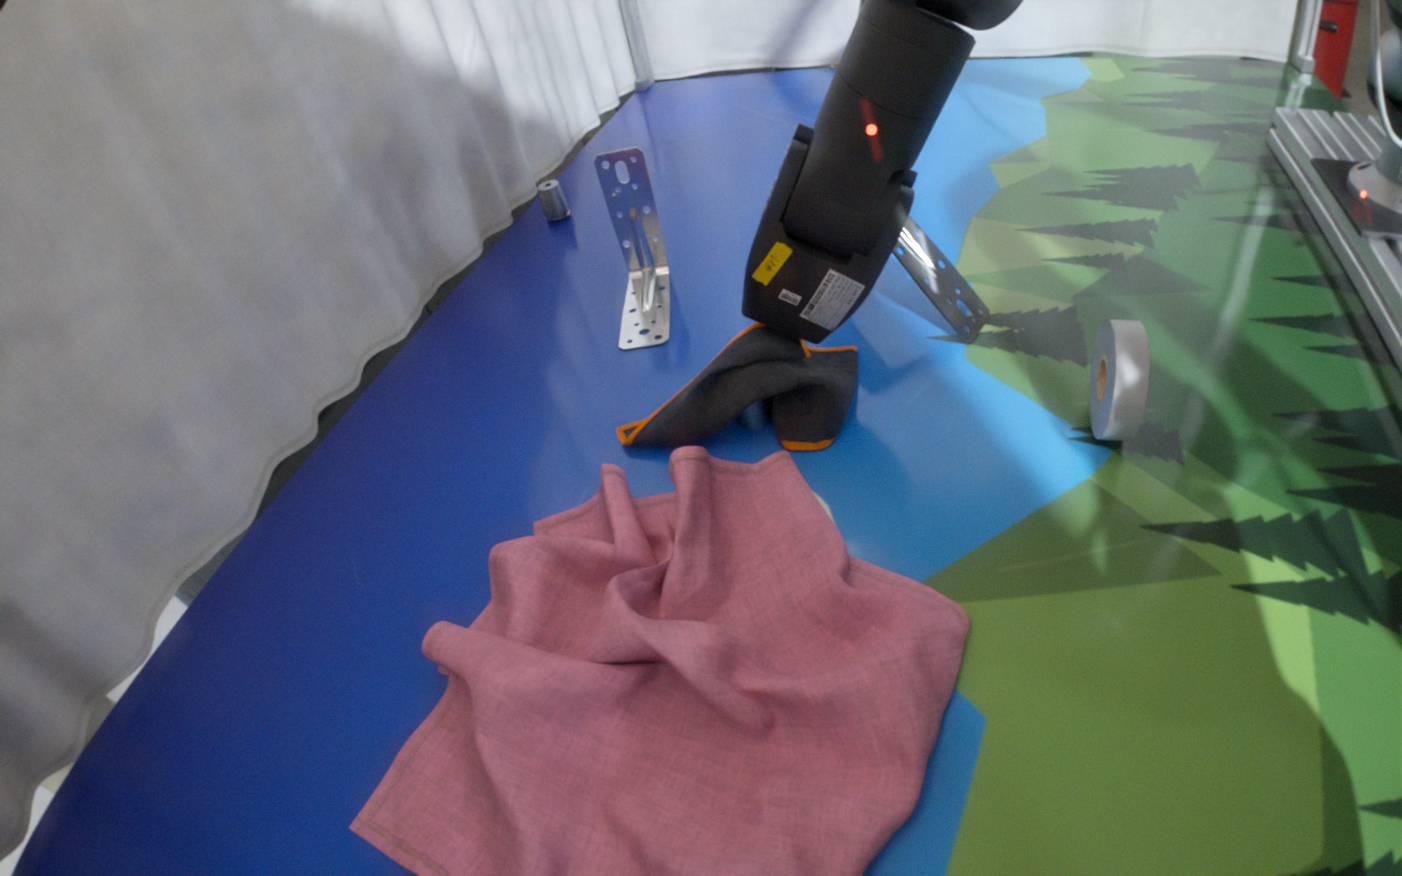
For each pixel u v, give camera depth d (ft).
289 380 1.971
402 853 1.131
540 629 1.370
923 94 1.218
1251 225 1.952
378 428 1.993
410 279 2.373
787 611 1.308
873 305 1.981
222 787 1.277
